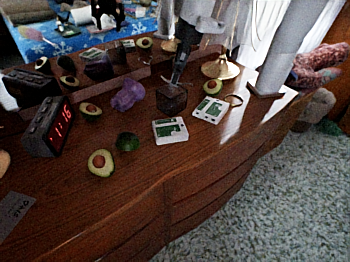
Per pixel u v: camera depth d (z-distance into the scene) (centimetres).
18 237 44.4
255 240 119.6
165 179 55.3
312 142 169.3
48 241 43.7
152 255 107.1
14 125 68.4
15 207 48.9
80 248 50.7
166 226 88.7
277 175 148.3
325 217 127.7
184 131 60.7
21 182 53.6
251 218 128.0
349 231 122.3
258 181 145.8
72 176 54.4
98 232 50.6
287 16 56.9
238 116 68.6
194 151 59.1
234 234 121.9
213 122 66.1
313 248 116.4
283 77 70.5
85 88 76.9
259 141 81.6
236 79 83.6
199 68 90.1
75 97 77.0
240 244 118.3
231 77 79.9
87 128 66.5
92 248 54.8
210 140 61.7
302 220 127.3
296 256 114.3
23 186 52.8
